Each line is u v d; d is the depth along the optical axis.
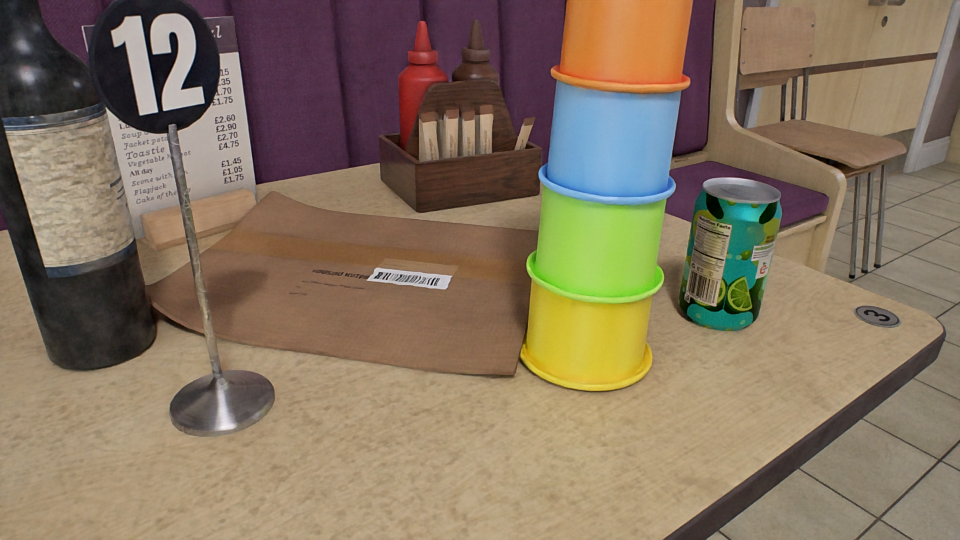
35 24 0.387
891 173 3.463
